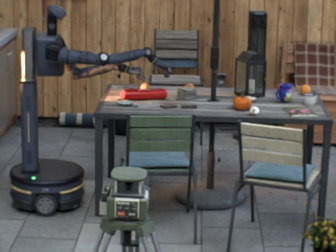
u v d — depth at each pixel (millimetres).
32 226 5659
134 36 8028
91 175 6725
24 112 5805
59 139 7682
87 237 5504
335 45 7970
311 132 6522
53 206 5822
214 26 5928
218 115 5672
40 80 8175
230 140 7765
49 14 5681
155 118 5202
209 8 7930
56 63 5670
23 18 8024
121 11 7971
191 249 5355
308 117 5671
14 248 5291
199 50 8038
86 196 6255
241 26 7961
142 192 3483
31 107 5800
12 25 8046
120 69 6162
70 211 5951
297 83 7925
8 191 6310
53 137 7740
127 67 6179
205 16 7952
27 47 5704
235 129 8121
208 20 7960
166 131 5257
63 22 8019
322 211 5798
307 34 7955
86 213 5932
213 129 6121
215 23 5920
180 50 7907
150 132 5254
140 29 8008
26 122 5824
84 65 8120
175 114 5674
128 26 8004
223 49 8025
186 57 7905
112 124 6570
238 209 6060
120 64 6166
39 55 5646
